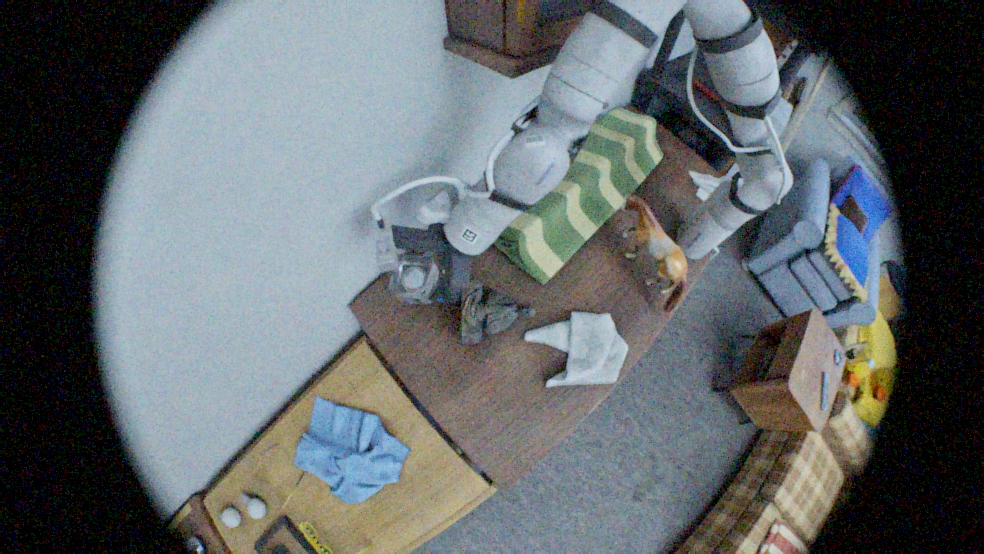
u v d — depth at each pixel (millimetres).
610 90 224
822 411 692
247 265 324
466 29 261
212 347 343
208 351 338
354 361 652
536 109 302
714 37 187
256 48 152
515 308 530
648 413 1276
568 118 284
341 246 466
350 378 639
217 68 137
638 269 596
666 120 1142
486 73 390
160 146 136
